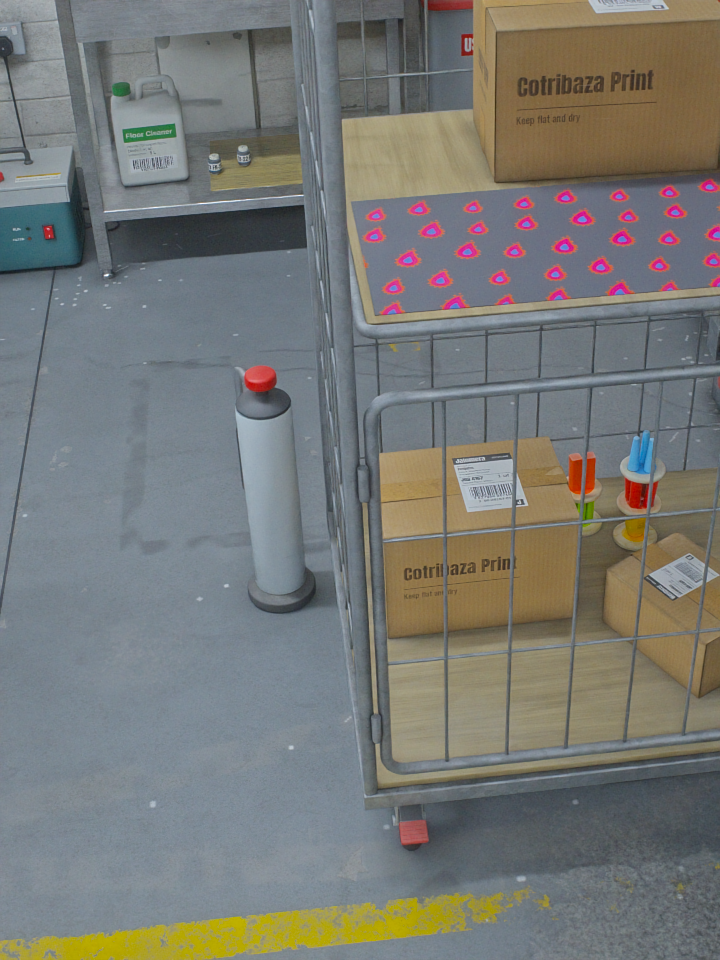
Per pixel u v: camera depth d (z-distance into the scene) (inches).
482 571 90.19
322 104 57.38
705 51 73.54
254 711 97.26
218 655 101.90
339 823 89.07
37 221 147.00
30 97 155.97
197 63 155.50
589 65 73.63
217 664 101.15
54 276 149.69
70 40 132.97
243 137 157.78
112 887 85.72
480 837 87.72
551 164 76.86
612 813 88.78
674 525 101.01
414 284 68.40
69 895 85.34
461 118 84.88
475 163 79.55
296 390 129.76
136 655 102.23
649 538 99.31
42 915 84.22
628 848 86.52
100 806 90.93
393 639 92.68
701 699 87.15
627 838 87.14
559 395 127.33
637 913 82.66
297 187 146.55
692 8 73.85
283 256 151.12
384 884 85.14
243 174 149.49
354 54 156.93
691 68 74.06
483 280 68.45
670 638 87.24
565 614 93.30
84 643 103.47
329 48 55.83
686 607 87.07
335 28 55.62
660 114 75.50
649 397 126.50
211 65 155.80
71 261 150.17
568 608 93.01
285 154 153.24
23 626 105.23
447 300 67.01
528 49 72.87
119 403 129.24
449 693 88.51
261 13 132.74
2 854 88.05
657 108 75.28
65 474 120.64
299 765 93.13
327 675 99.81
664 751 83.86
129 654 102.34
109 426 126.27
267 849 87.63
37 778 93.06
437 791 83.00
